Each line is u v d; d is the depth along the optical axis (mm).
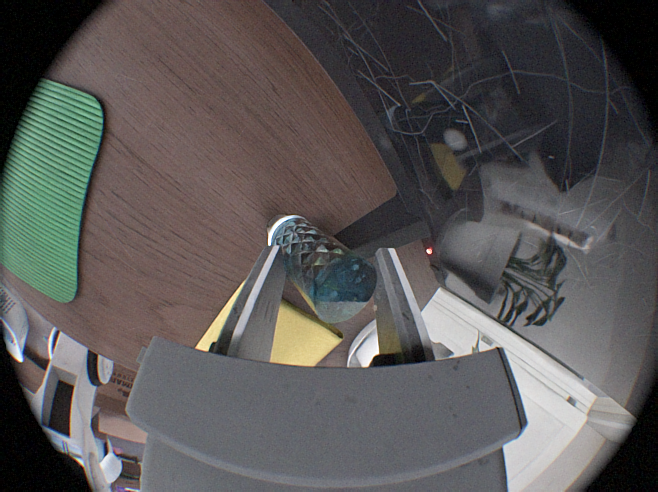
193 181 103
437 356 212
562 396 465
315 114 127
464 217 85
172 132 82
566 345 68
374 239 134
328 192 162
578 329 52
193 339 142
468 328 1132
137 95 55
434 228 117
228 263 138
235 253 139
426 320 1316
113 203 73
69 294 57
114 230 79
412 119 60
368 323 284
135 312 103
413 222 122
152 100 64
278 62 95
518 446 470
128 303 97
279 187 138
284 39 86
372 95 61
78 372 119
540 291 70
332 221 176
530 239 57
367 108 70
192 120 86
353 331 270
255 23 70
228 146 106
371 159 171
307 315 205
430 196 93
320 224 171
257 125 110
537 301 77
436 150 65
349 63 52
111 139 57
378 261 87
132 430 478
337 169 157
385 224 135
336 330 239
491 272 101
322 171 151
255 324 61
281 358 204
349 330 264
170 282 116
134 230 89
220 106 91
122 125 58
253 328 59
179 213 105
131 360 106
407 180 98
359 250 141
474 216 78
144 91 57
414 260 283
